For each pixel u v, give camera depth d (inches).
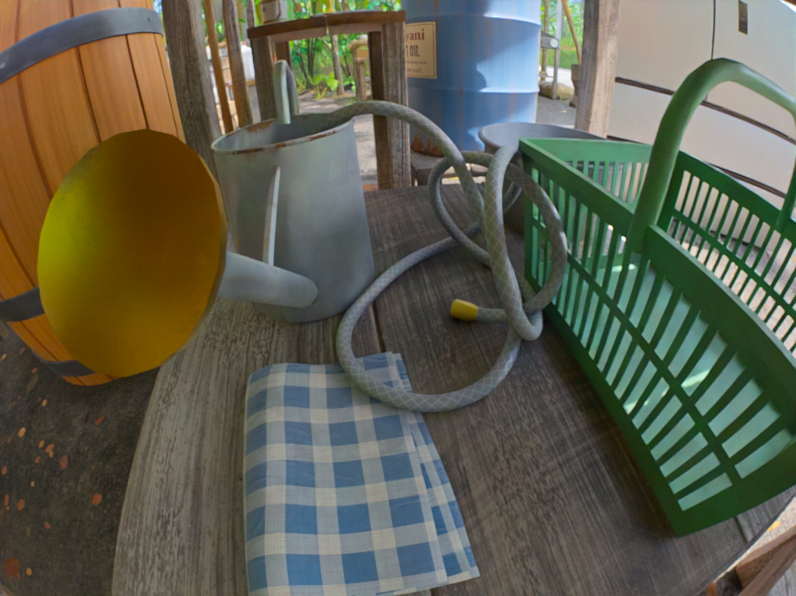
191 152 2.68
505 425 10.79
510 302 10.48
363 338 14.24
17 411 20.43
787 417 3.64
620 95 37.25
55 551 11.88
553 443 10.07
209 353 13.74
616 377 10.03
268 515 7.64
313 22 20.75
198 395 12.01
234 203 12.12
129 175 2.48
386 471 9.52
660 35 29.59
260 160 10.80
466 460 9.94
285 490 8.38
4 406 20.48
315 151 11.32
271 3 19.64
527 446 10.11
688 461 6.64
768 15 17.59
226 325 15.09
